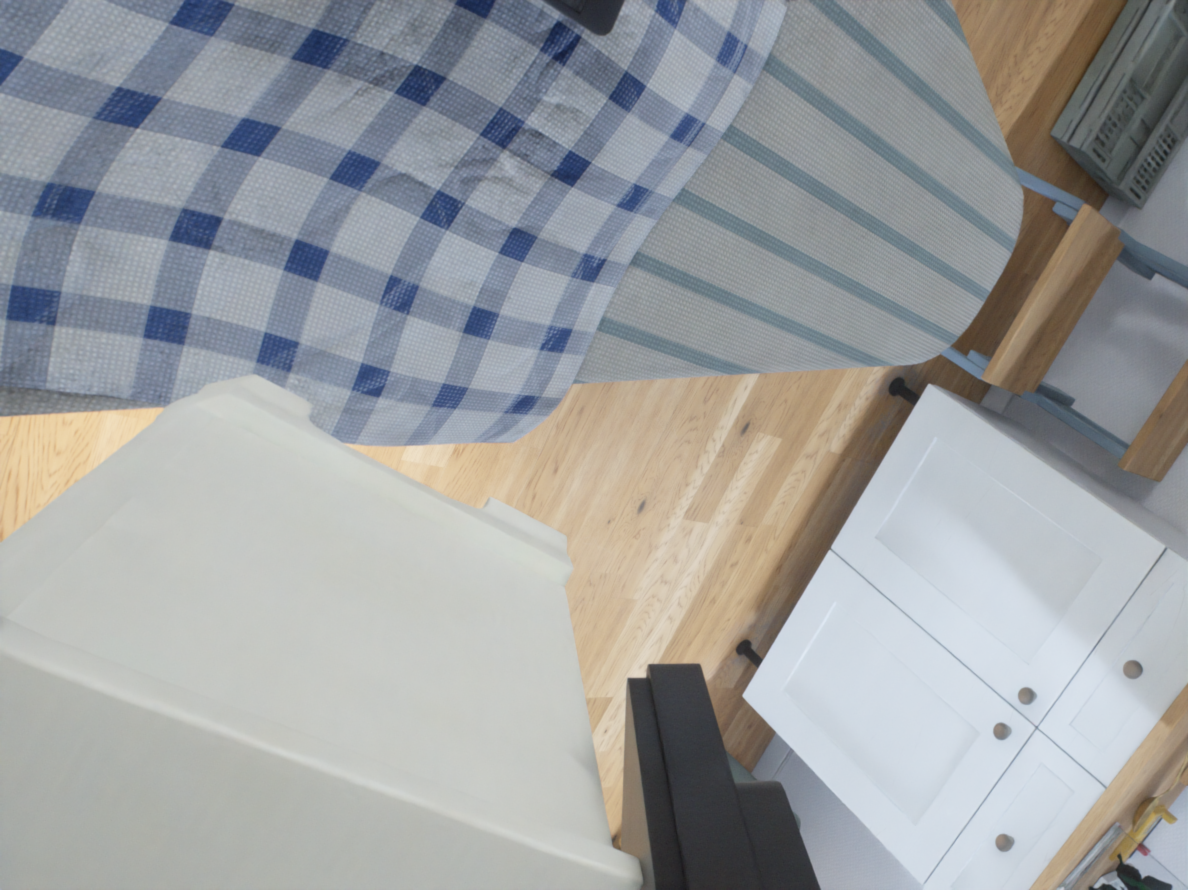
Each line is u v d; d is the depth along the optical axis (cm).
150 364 29.9
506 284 35.8
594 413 157.7
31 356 27.8
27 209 25.9
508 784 8.5
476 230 33.9
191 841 6.7
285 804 6.8
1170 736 161.6
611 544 177.7
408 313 34.1
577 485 164.3
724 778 8.1
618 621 191.5
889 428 211.4
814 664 204.9
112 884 6.7
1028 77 176.0
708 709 9.2
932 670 187.9
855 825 244.4
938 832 185.6
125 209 27.3
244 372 31.8
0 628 6.1
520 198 34.3
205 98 26.9
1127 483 208.8
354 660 8.8
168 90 26.3
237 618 8.3
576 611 182.2
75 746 6.3
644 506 177.4
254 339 31.4
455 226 33.4
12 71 24.2
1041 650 175.4
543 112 33.1
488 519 13.5
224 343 30.9
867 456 212.3
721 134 37.9
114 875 6.7
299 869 7.0
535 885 7.6
